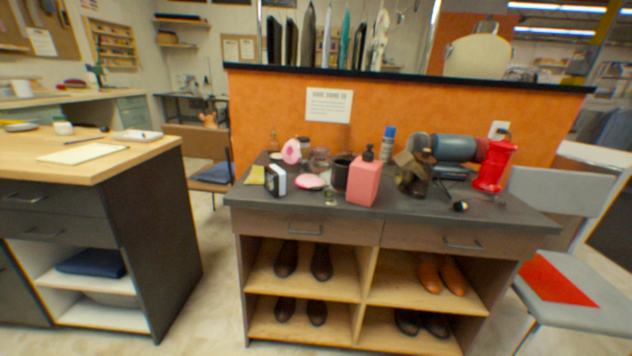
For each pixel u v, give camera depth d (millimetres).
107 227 762
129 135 1011
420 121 1035
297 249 1128
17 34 1860
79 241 796
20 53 1888
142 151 870
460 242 734
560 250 1304
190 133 1320
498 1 3076
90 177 666
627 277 1647
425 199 770
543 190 1033
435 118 1026
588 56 3037
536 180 1025
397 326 1092
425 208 716
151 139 971
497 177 834
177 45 3305
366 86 990
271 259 1058
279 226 754
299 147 895
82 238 790
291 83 1005
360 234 746
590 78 6972
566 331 1249
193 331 1128
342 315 1136
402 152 775
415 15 3197
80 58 2345
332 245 1170
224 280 1408
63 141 916
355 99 1015
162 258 1033
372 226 730
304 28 1083
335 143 1102
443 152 893
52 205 739
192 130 1308
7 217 773
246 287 914
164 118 3563
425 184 743
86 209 737
